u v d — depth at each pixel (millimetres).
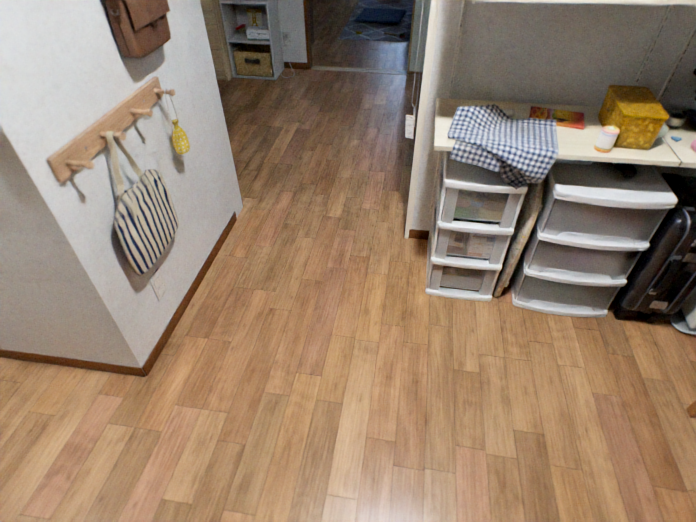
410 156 3040
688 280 1737
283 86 3952
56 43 1180
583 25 1613
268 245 2355
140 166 1587
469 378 1756
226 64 3960
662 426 1614
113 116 1397
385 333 1920
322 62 4396
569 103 1800
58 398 1703
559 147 1540
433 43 1724
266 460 1523
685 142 1556
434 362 1811
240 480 1476
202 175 2062
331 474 1488
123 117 1444
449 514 1400
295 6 3910
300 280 2161
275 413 1649
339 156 3044
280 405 1673
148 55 1570
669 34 1593
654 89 1719
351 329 1937
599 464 1514
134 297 1636
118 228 1422
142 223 1533
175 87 1760
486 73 1773
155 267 1752
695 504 1428
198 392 1715
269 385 1736
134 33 1366
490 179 1668
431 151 2038
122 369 1751
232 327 1948
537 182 1588
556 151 1508
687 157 1482
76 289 1447
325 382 1744
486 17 1643
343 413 1648
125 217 1433
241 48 4153
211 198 2181
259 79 4073
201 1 3597
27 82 1106
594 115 1720
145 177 1531
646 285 1787
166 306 1868
